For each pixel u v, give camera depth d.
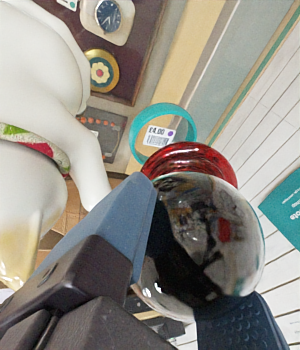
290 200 0.807
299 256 0.796
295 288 0.798
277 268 0.872
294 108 0.869
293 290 0.804
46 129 0.093
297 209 0.780
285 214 0.817
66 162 0.101
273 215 0.873
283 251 0.856
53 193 0.088
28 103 0.088
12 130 0.074
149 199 0.063
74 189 0.207
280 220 0.840
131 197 0.053
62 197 0.096
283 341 0.075
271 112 0.971
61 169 0.108
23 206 0.074
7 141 0.078
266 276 0.916
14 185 0.072
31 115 0.088
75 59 0.123
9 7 0.096
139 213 0.051
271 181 0.949
